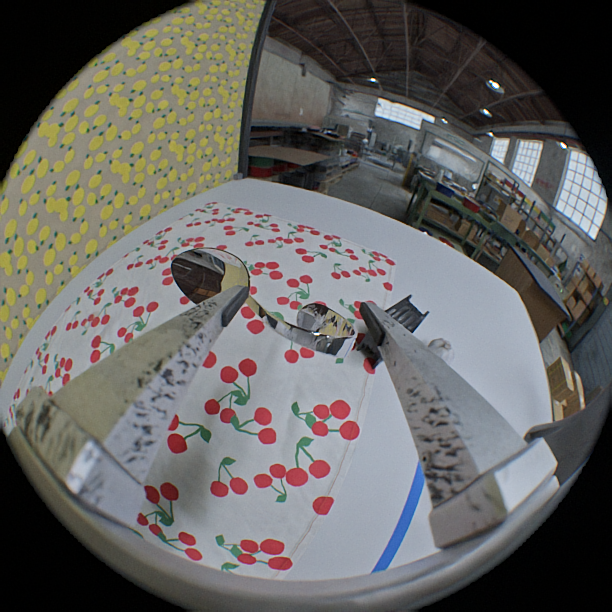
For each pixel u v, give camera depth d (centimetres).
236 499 15.1
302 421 22.6
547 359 146.1
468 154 359.0
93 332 23.8
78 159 17.4
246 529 12.6
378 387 26.7
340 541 12.4
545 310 87.8
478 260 276.3
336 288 38.5
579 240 146.4
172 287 33.1
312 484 17.5
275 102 296.8
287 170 252.3
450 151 385.1
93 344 22.5
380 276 43.2
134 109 22.3
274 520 14.0
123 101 17.5
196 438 19.0
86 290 28.8
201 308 6.8
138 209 43.5
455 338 34.7
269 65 203.0
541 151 215.2
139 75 14.5
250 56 35.5
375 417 23.8
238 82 43.1
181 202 57.9
